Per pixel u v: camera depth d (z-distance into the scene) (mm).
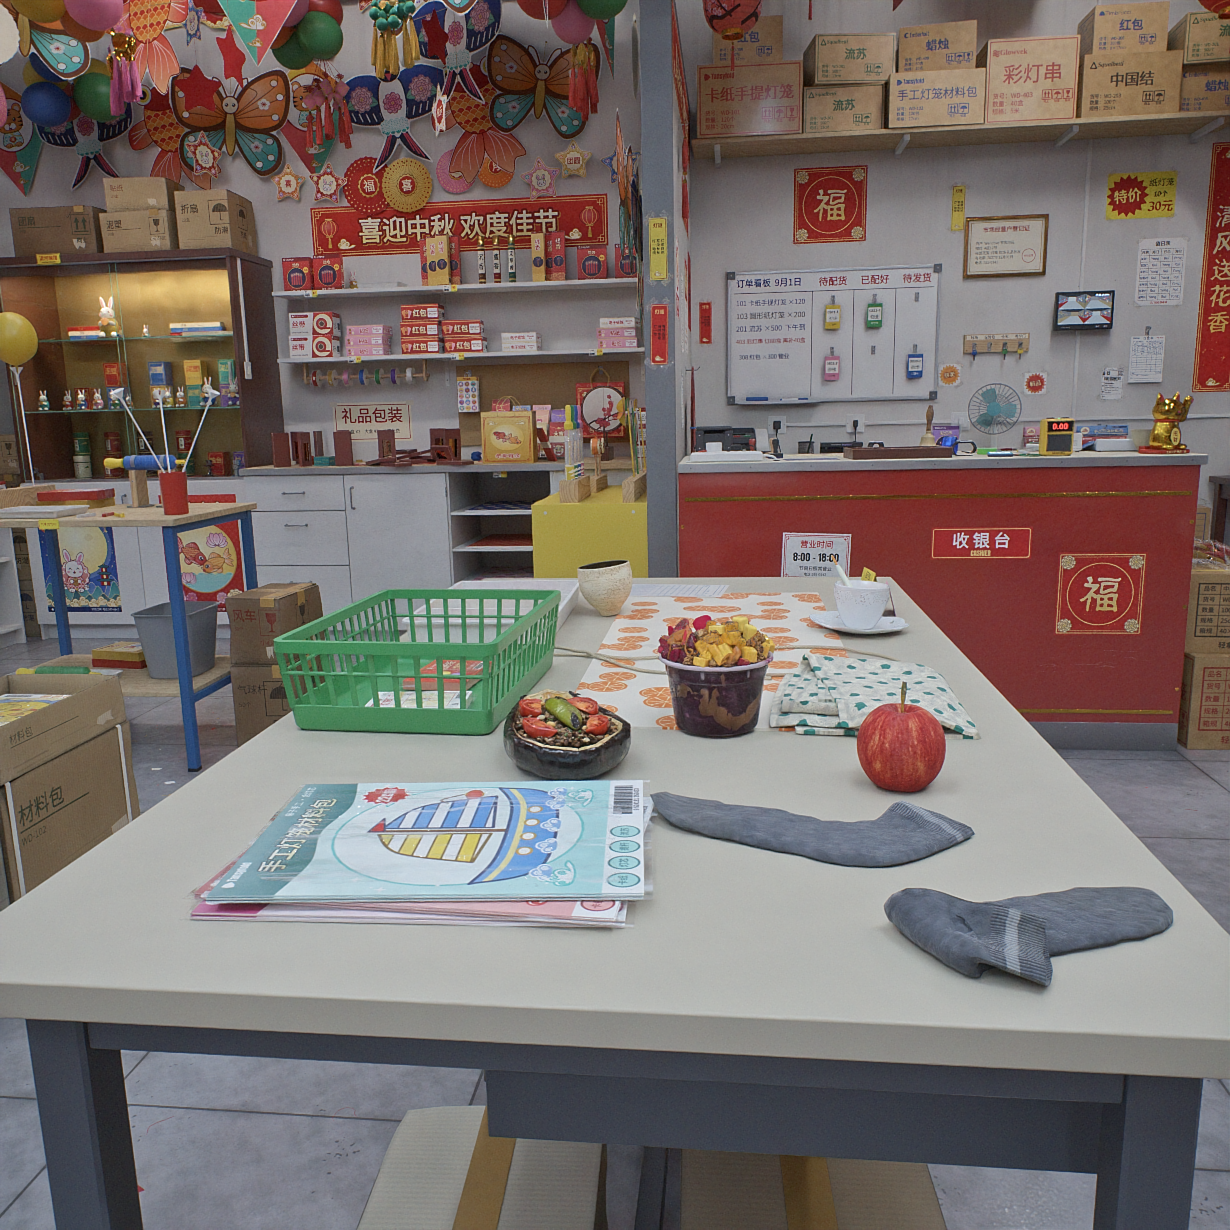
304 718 1085
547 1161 1215
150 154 5214
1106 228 4769
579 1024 575
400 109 4993
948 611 3233
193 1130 1608
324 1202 1454
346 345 5125
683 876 731
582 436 5153
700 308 5047
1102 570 3153
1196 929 641
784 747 1003
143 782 3168
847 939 639
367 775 952
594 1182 1180
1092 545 3143
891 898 640
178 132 5155
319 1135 1590
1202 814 2736
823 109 4563
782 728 1053
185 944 652
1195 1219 1388
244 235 5051
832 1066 611
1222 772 3039
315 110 5058
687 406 4640
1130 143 4689
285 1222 1420
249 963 628
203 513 3259
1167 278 4778
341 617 1220
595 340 5137
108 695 2283
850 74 4508
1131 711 3224
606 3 3909
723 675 1006
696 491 3251
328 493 4831
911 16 4692
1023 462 3107
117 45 4176
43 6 3834
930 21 4687
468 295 5167
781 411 5099
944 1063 554
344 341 5285
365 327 5100
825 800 866
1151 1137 591
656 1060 624
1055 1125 715
